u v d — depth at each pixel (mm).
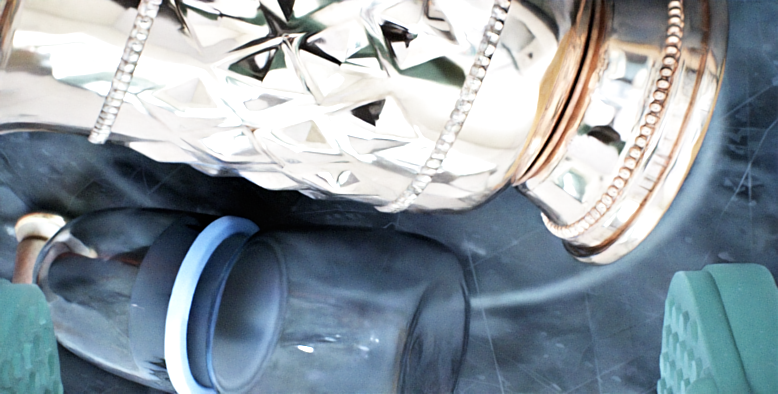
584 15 248
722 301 168
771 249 340
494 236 365
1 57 223
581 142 255
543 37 241
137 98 235
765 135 313
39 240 407
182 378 363
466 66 237
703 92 248
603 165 255
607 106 252
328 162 246
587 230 265
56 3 220
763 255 342
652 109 250
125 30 226
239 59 230
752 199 329
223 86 233
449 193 253
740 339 162
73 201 406
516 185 273
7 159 399
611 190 255
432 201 255
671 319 180
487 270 376
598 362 393
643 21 256
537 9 240
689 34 253
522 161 250
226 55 230
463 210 261
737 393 155
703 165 325
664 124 249
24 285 176
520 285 377
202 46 228
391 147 243
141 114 238
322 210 377
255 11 227
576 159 256
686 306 172
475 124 241
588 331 384
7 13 217
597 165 256
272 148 244
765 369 157
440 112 239
